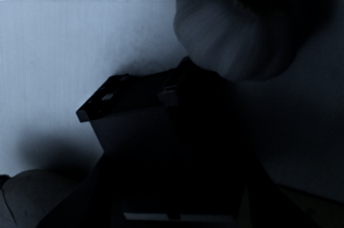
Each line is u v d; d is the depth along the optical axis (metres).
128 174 0.205
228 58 0.148
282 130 0.195
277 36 0.141
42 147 0.303
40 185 0.264
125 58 0.228
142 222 0.246
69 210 0.178
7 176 0.302
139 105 0.188
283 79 0.185
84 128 0.270
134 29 0.217
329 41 0.168
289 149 0.197
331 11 0.163
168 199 0.196
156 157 0.190
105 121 0.198
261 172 0.181
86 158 0.281
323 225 0.202
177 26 0.161
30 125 0.300
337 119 0.179
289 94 0.186
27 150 0.315
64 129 0.281
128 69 0.230
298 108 0.186
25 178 0.273
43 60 0.265
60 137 0.287
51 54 0.259
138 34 0.217
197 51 0.156
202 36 0.152
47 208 0.250
